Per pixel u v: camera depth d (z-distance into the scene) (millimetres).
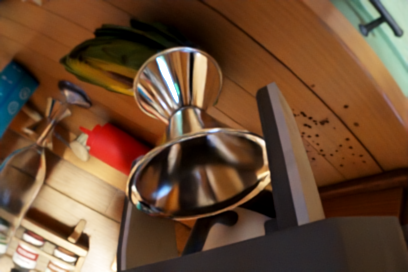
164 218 119
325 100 158
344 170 225
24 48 208
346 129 175
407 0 330
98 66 115
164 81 106
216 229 372
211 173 125
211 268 57
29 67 249
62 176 450
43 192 432
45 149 433
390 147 167
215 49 154
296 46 128
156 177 110
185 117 95
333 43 114
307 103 169
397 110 136
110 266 485
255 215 349
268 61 148
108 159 331
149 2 128
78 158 447
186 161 123
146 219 111
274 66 150
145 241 107
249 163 112
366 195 217
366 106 145
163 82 106
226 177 123
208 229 308
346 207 235
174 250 121
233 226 354
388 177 189
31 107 367
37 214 425
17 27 172
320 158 226
